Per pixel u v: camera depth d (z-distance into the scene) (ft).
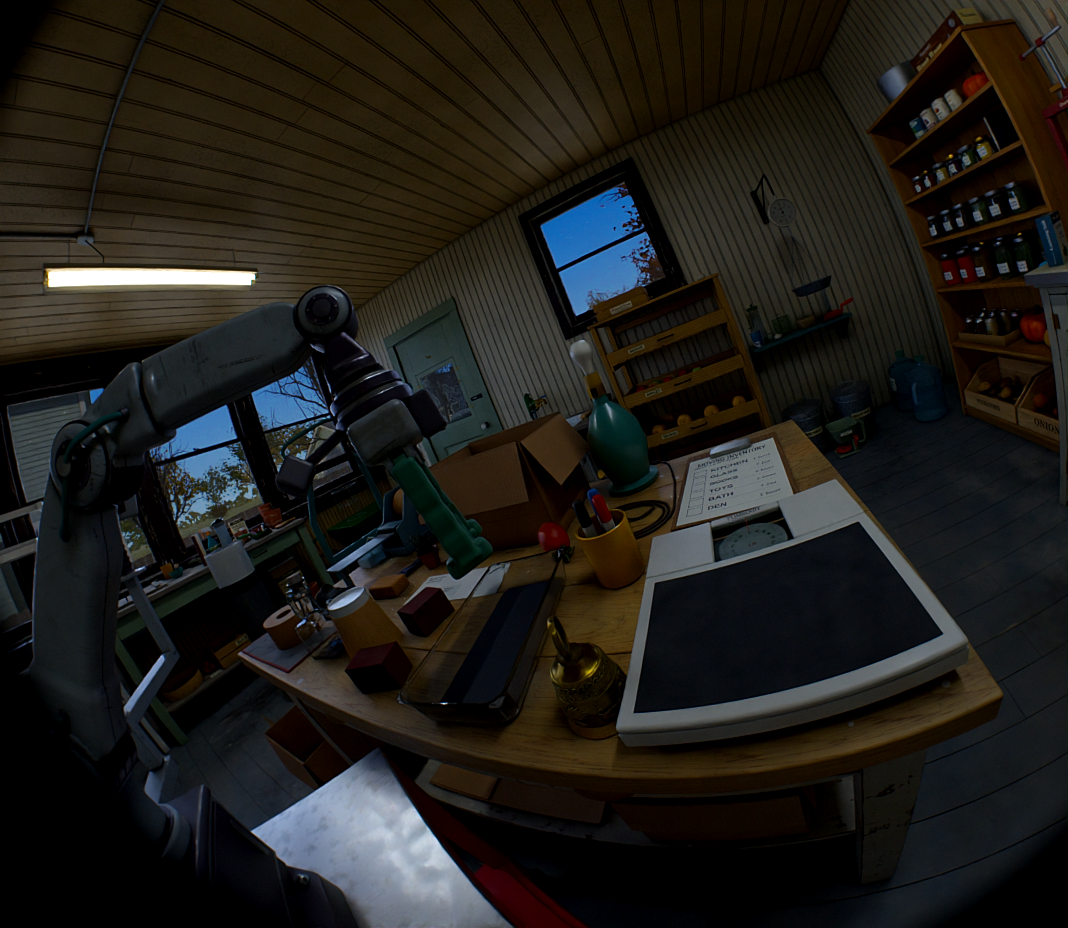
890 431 6.353
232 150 3.302
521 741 0.826
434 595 1.710
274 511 6.849
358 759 1.625
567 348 9.513
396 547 2.907
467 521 0.996
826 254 7.618
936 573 2.895
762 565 1.125
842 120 7.018
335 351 0.791
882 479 5.106
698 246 8.368
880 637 0.630
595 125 7.187
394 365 11.065
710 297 8.451
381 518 9.372
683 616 1.041
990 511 3.107
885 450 5.839
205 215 3.926
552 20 4.024
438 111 4.960
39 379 2.569
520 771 0.738
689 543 1.466
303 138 3.970
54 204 1.504
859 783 0.641
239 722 3.035
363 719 0.976
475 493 2.294
